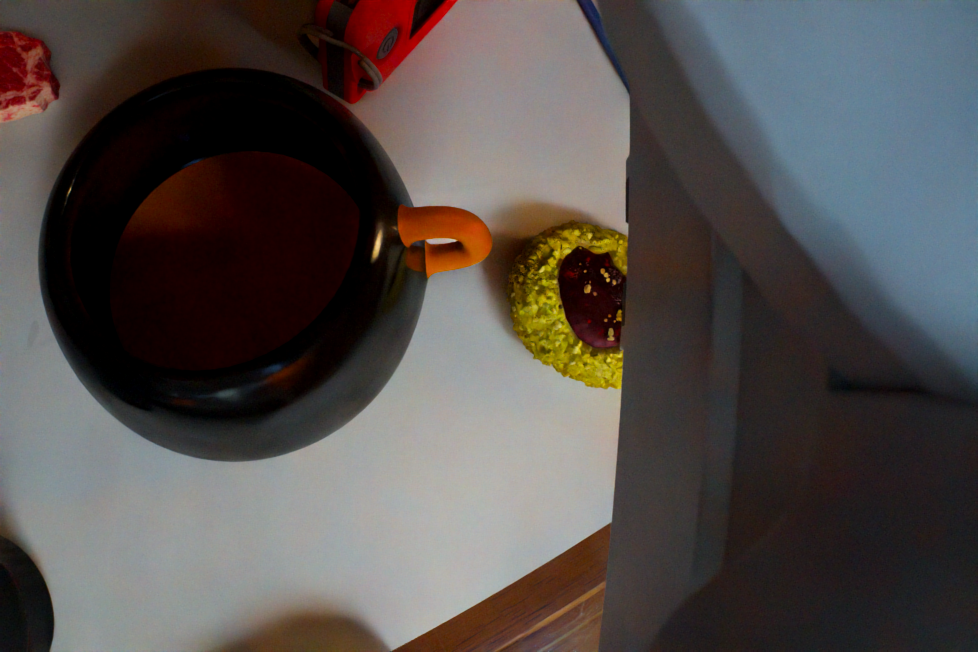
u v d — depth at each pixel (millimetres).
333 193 196
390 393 197
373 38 183
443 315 207
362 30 173
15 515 162
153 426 137
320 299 188
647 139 69
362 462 191
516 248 218
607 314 198
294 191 194
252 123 179
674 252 57
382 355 159
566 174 230
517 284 199
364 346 147
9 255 180
